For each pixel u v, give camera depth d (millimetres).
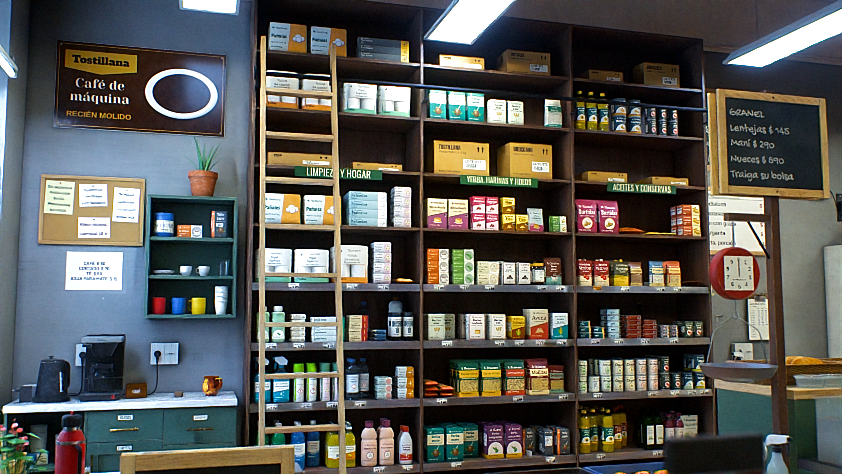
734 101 2972
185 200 4536
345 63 4733
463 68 4869
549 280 5002
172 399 4214
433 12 4864
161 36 4716
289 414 4723
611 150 5514
